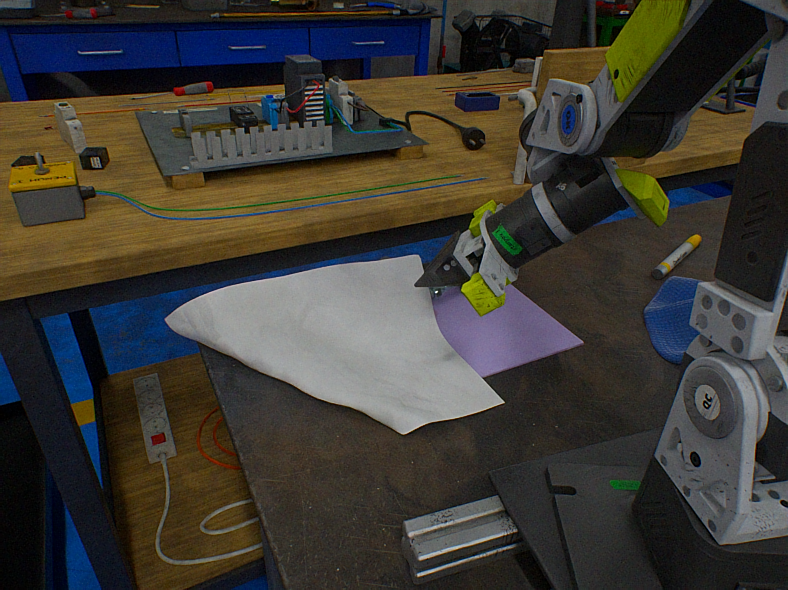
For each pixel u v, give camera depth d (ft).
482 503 1.298
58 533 4.160
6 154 2.750
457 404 1.687
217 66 9.690
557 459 1.392
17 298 1.961
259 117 3.218
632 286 2.346
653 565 1.134
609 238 2.717
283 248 2.274
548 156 1.600
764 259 0.860
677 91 1.185
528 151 1.702
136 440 3.996
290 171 2.731
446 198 2.539
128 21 6.704
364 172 2.764
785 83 0.819
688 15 0.994
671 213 3.003
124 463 3.824
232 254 2.181
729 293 0.934
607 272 2.436
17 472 4.074
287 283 1.898
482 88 4.369
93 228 2.143
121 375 4.555
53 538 4.125
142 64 7.115
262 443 1.548
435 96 4.115
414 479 1.469
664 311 2.104
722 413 0.926
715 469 0.958
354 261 7.752
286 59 3.036
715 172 3.482
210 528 3.443
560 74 2.485
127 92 9.263
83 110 3.424
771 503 1.010
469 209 2.624
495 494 1.441
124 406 4.268
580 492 1.276
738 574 0.993
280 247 2.263
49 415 2.237
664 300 2.233
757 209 0.869
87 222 2.182
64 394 2.293
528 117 1.699
